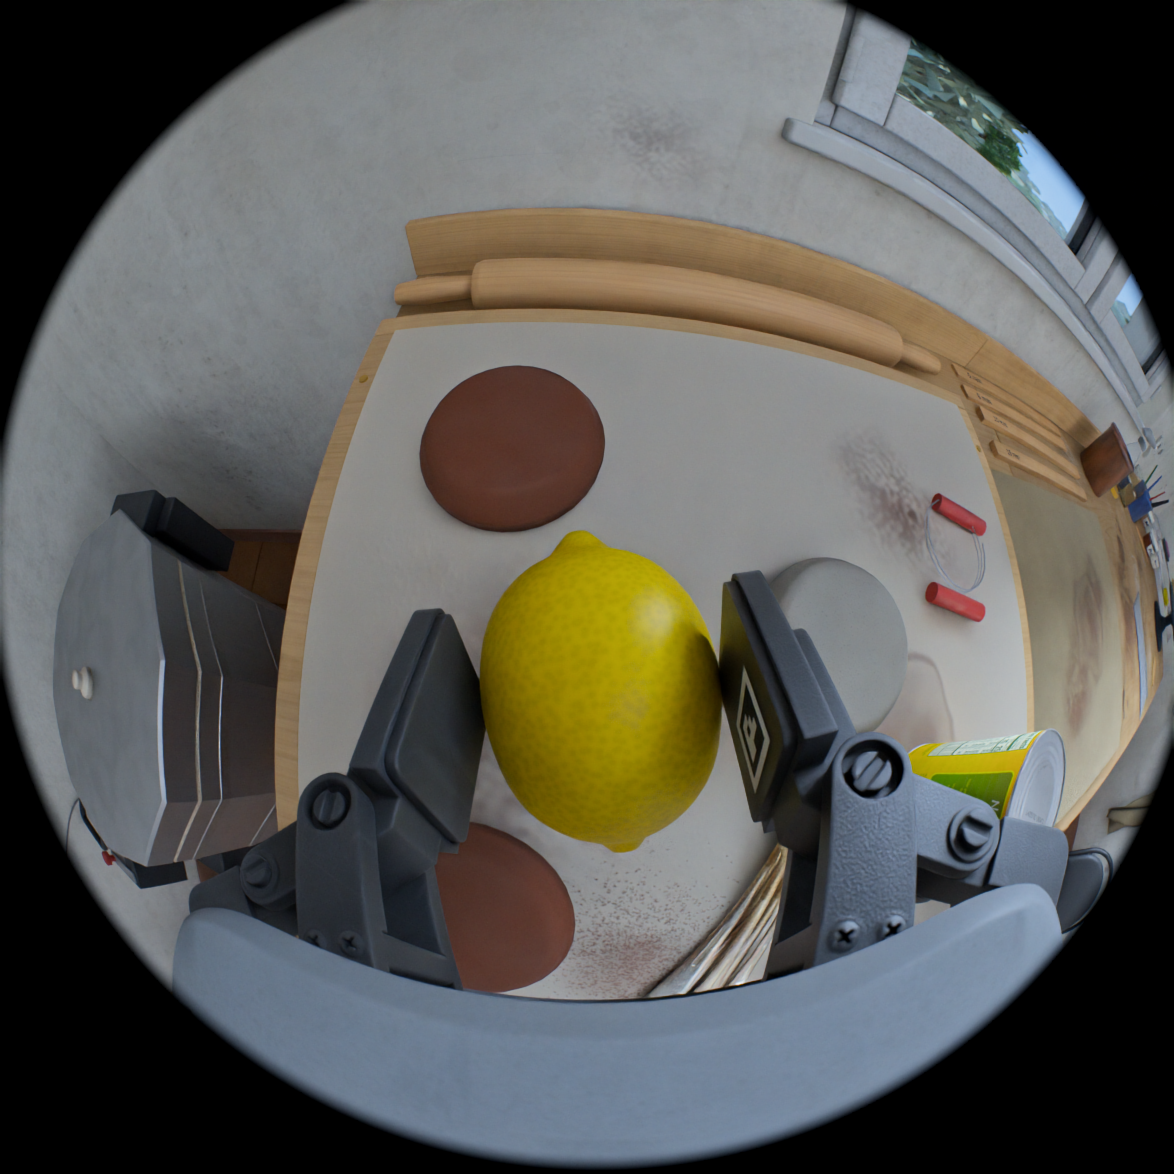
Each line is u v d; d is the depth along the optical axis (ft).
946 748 0.535
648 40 0.457
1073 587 0.946
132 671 0.906
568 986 0.466
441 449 0.673
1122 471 0.946
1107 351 0.840
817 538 0.779
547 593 0.269
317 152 0.666
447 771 0.227
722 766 0.629
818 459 0.846
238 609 1.760
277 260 1.045
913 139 0.583
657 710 0.236
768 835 0.586
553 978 0.472
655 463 0.809
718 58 0.489
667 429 0.839
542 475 0.665
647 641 0.249
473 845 0.486
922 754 0.582
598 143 0.846
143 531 1.206
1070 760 0.687
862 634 0.608
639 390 0.870
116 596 0.992
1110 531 1.206
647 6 0.320
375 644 0.660
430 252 1.134
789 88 0.534
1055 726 0.744
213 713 1.229
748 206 1.020
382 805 0.175
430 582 0.704
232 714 1.366
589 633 0.247
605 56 0.527
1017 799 0.294
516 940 0.424
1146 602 1.086
